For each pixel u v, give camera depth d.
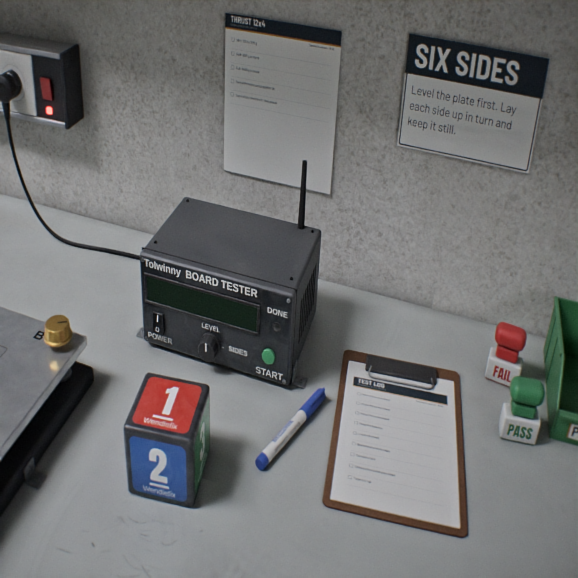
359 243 1.028
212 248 0.878
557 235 0.919
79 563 0.656
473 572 0.668
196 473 0.711
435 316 1.003
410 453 0.785
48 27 1.075
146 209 1.140
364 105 0.946
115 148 1.116
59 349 0.805
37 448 0.743
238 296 0.834
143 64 1.041
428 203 0.967
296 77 0.960
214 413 0.829
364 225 1.014
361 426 0.816
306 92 0.963
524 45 0.844
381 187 0.983
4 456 0.726
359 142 0.969
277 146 1.010
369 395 0.859
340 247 1.042
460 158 0.922
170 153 1.084
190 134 1.058
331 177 1.004
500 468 0.777
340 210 1.019
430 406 0.847
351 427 0.814
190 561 0.666
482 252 0.966
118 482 0.738
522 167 0.897
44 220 1.166
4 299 0.985
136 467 0.706
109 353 0.905
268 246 0.888
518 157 0.894
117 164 1.127
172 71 1.028
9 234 1.126
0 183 1.234
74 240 1.121
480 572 0.668
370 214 1.004
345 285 1.063
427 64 0.891
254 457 0.777
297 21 0.934
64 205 1.199
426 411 0.840
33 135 1.166
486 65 0.865
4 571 0.643
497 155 0.903
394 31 0.894
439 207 0.963
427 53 0.886
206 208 0.959
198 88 1.024
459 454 0.788
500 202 0.930
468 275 0.986
